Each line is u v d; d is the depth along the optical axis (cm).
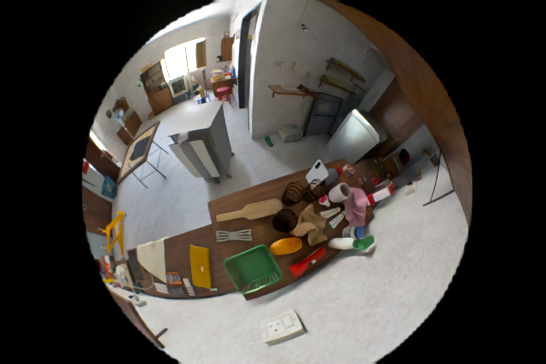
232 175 146.1
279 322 14.6
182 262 39.3
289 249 37.8
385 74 61.3
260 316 20.4
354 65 70.0
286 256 41.9
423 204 19.9
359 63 63.5
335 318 11.6
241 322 17.6
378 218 50.4
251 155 162.7
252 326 15.7
